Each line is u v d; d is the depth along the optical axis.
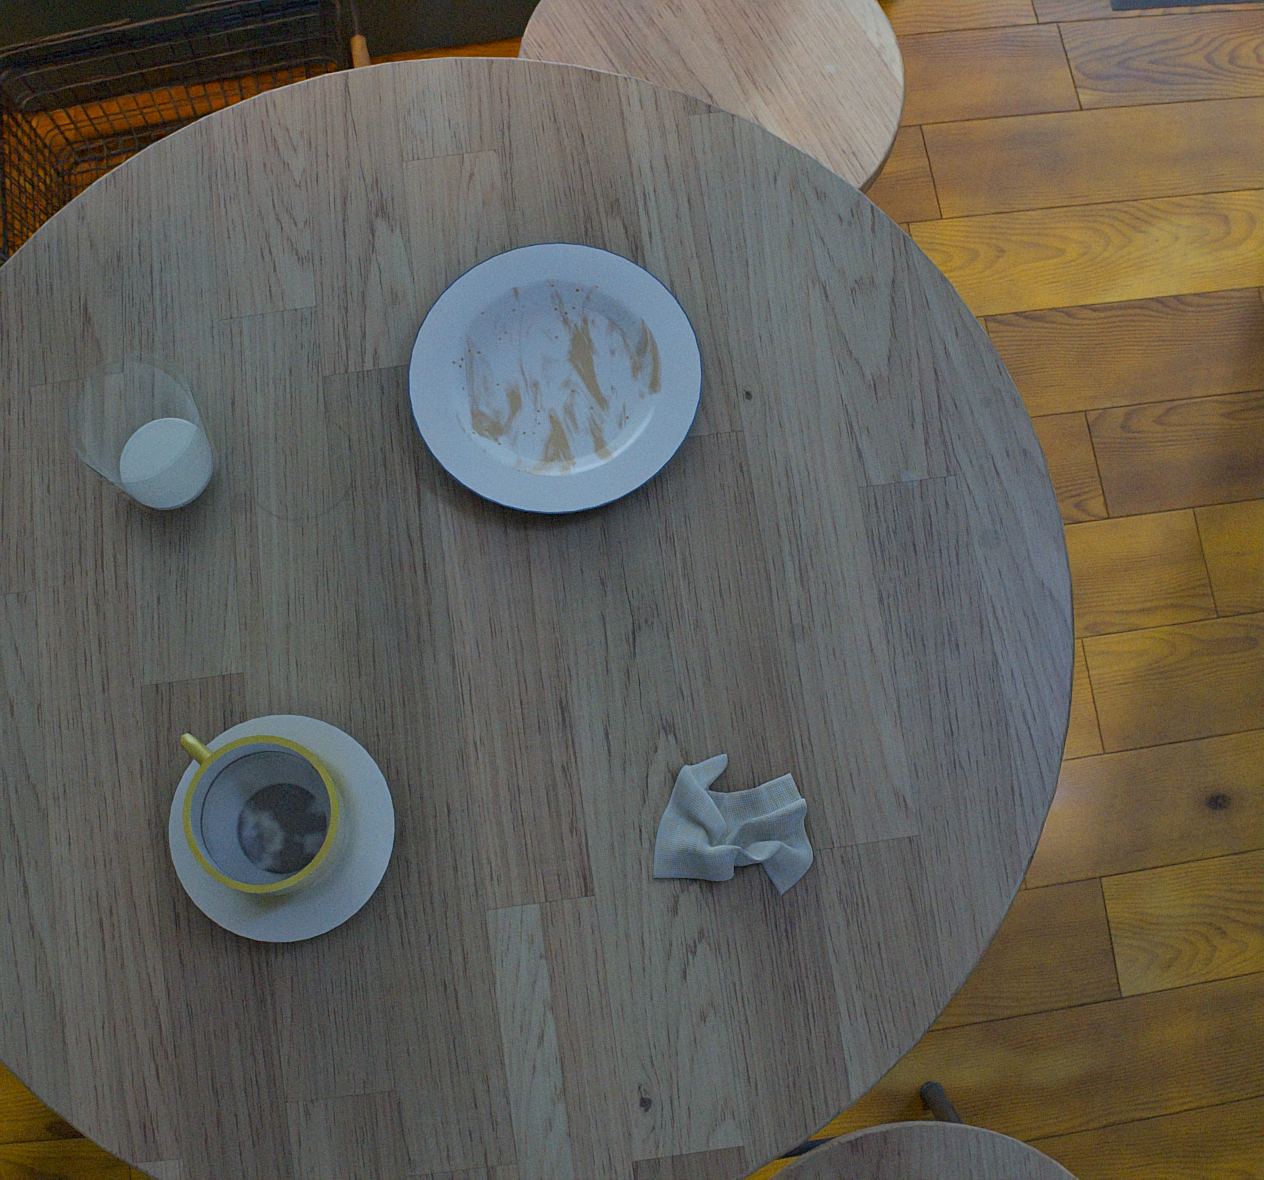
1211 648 1.992
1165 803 1.942
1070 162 2.168
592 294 1.010
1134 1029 1.872
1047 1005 1.881
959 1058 1.866
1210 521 2.035
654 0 1.404
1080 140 2.177
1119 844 1.930
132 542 0.983
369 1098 0.898
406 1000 0.913
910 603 0.972
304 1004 0.912
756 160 1.049
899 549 0.981
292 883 0.861
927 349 1.015
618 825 0.939
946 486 0.991
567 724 0.954
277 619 0.970
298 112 1.060
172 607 0.972
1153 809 1.940
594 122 1.057
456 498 0.990
